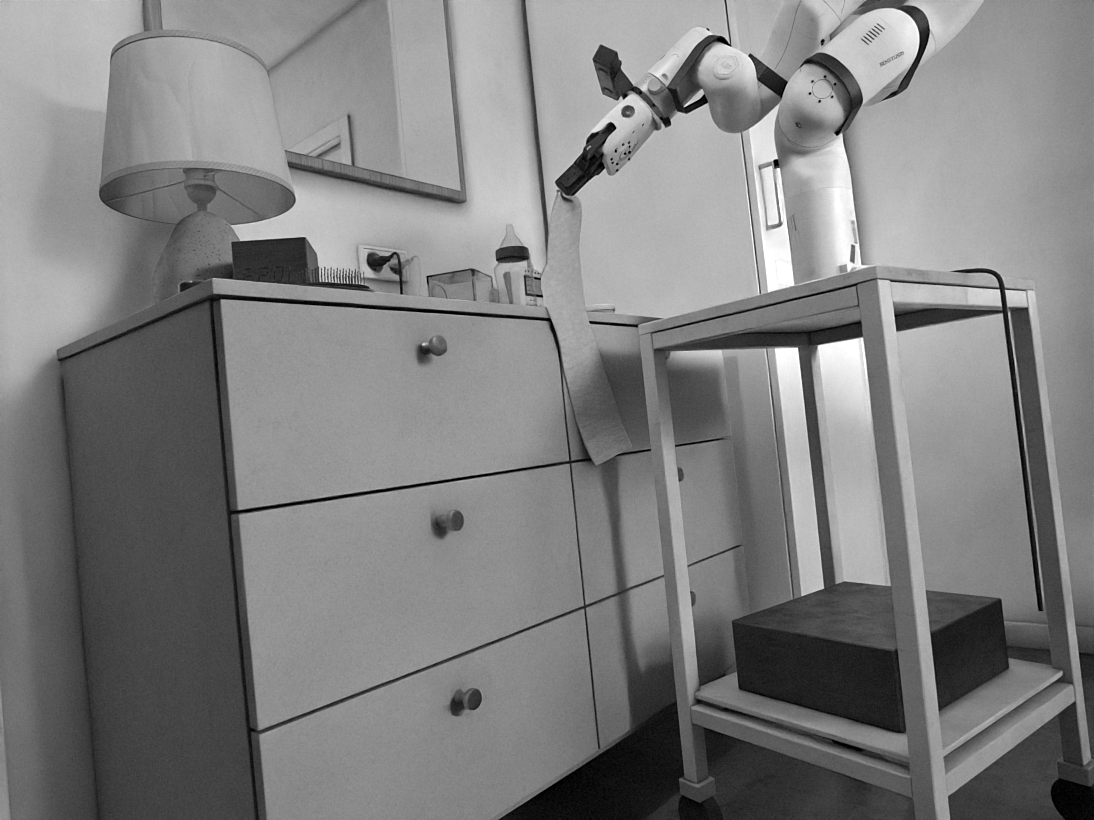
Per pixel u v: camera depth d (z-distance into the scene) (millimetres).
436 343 901
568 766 1041
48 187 1055
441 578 905
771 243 1546
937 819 794
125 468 898
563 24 1820
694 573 1341
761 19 1650
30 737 974
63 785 996
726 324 993
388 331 883
